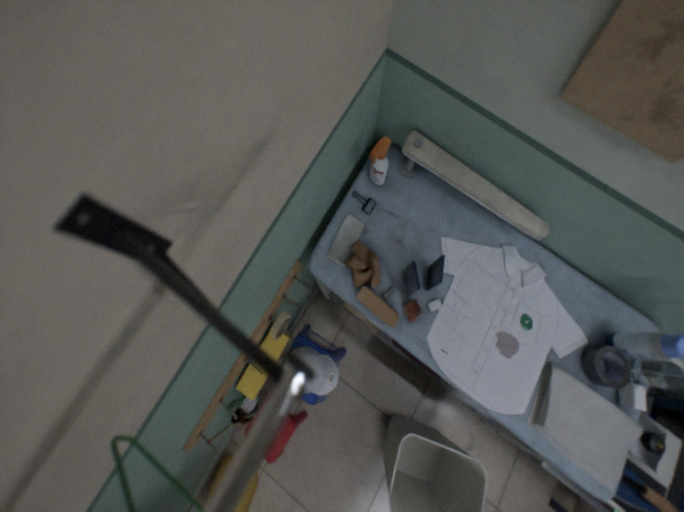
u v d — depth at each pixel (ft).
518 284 3.497
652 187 2.360
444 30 2.430
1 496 1.296
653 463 3.659
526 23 2.040
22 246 0.907
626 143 2.230
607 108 2.077
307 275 4.686
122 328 1.474
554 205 3.118
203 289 2.006
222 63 1.244
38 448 1.363
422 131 3.522
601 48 1.848
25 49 0.711
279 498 5.388
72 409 1.437
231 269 2.238
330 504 5.367
